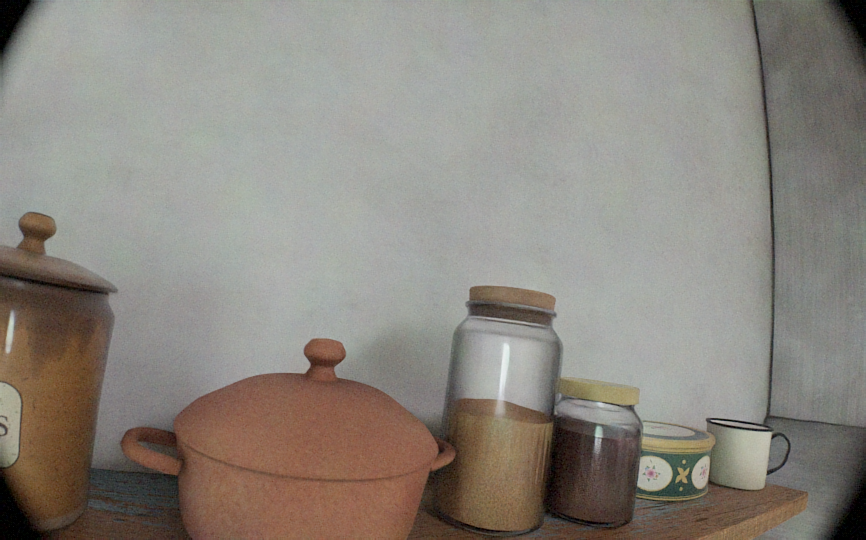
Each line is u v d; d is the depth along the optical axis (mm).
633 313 618
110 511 238
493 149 515
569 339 550
